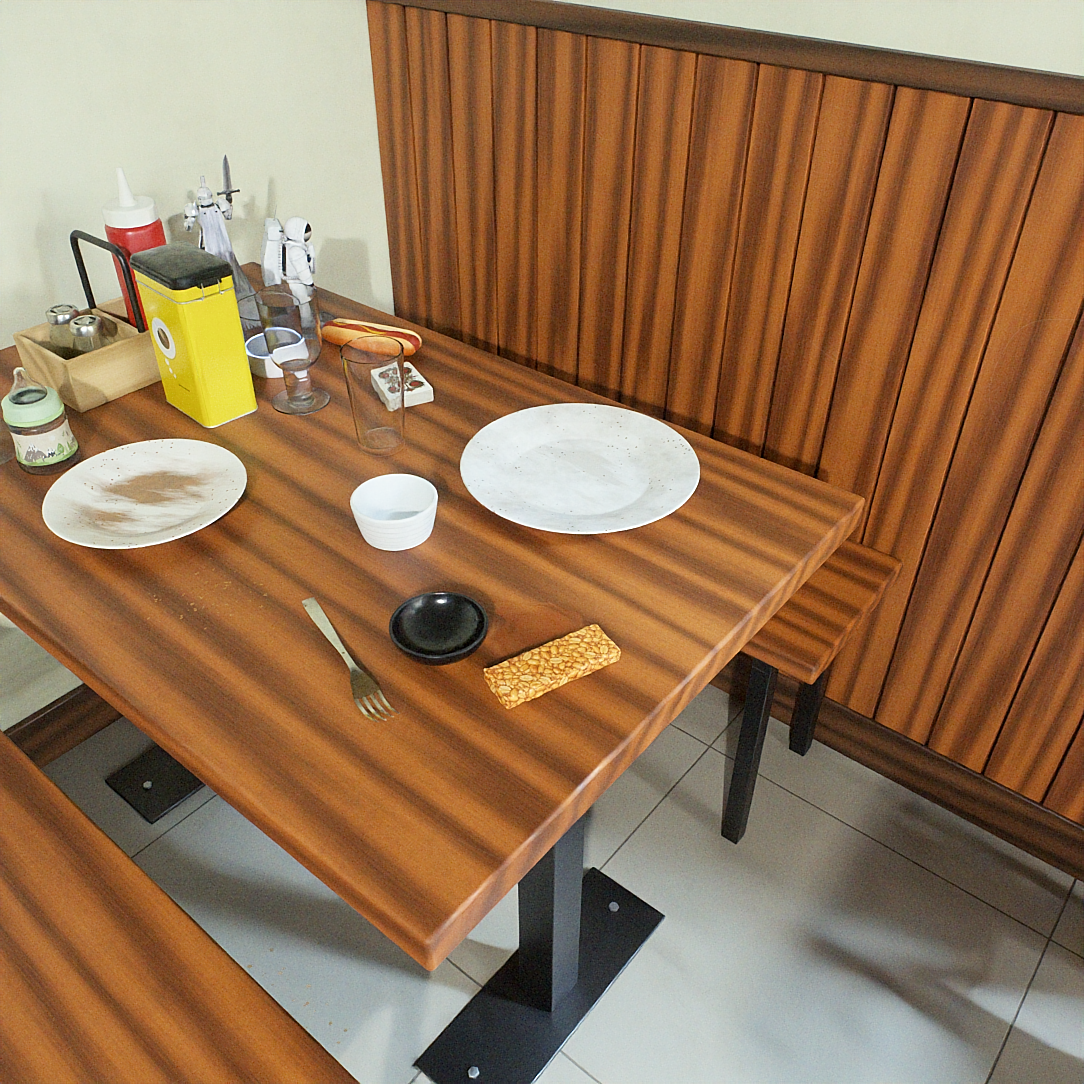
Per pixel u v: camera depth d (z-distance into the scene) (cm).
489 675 85.6
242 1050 90.4
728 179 139.2
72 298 146.7
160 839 162.4
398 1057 134.6
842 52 120.3
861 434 144.9
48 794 113.3
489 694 85.8
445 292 187.4
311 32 160.7
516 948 147.5
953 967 145.7
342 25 164.7
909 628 155.9
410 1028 137.8
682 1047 136.0
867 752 173.6
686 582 98.3
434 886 70.7
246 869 158.0
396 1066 133.7
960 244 123.2
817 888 156.0
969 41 113.2
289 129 164.5
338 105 170.3
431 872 71.6
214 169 156.7
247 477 112.7
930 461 139.8
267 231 132.7
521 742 81.5
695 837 163.5
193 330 113.9
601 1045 136.2
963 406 132.9
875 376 139.1
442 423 122.8
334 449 117.7
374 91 174.5
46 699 170.8
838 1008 140.6
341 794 77.1
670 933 149.7
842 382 142.9
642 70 139.7
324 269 181.9
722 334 152.2
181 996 94.4
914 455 141.0
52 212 139.6
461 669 88.3
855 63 119.9
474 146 166.0
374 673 87.8
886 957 146.8
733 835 161.5
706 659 89.7
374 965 145.2
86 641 90.8
